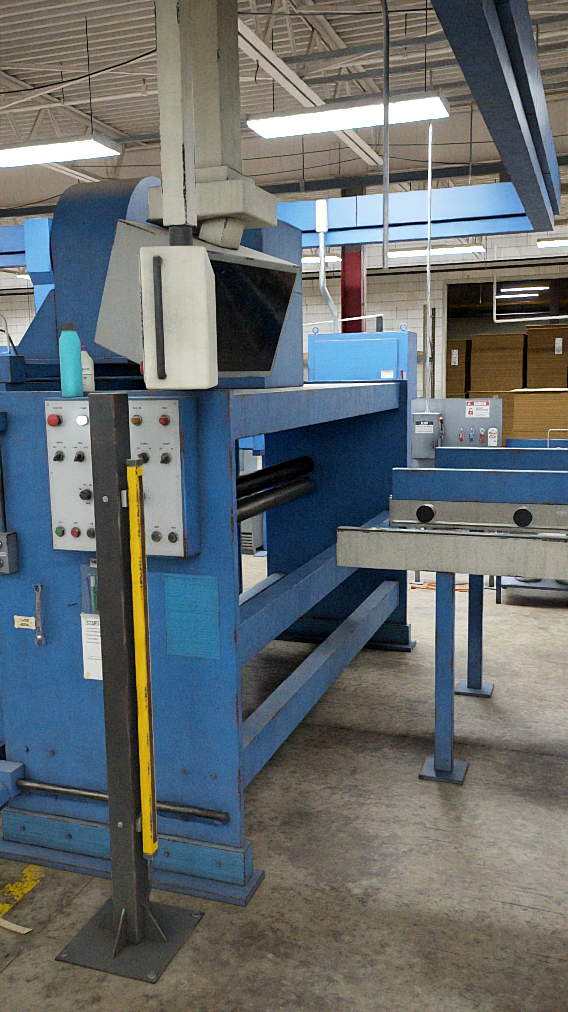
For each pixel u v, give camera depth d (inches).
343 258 415.48
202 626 119.53
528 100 175.12
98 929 115.27
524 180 222.48
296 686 152.69
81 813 131.37
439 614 153.40
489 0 122.27
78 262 169.30
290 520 236.06
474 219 309.71
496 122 170.22
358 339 335.52
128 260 127.14
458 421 287.81
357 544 156.18
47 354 174.75
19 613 129.76
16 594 129.42
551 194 268.89
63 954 110.09
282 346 171.67
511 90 154.66
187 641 120.69
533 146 205.96
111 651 106.71
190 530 114.33
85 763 129.76
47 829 133.00
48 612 127.97
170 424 111.40
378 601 208.38
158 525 114.20
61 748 130.84
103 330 131.83
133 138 347.30
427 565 152.40
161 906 119.85
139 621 105.87
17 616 129.92
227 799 122.39
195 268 93.46
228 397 113.24
